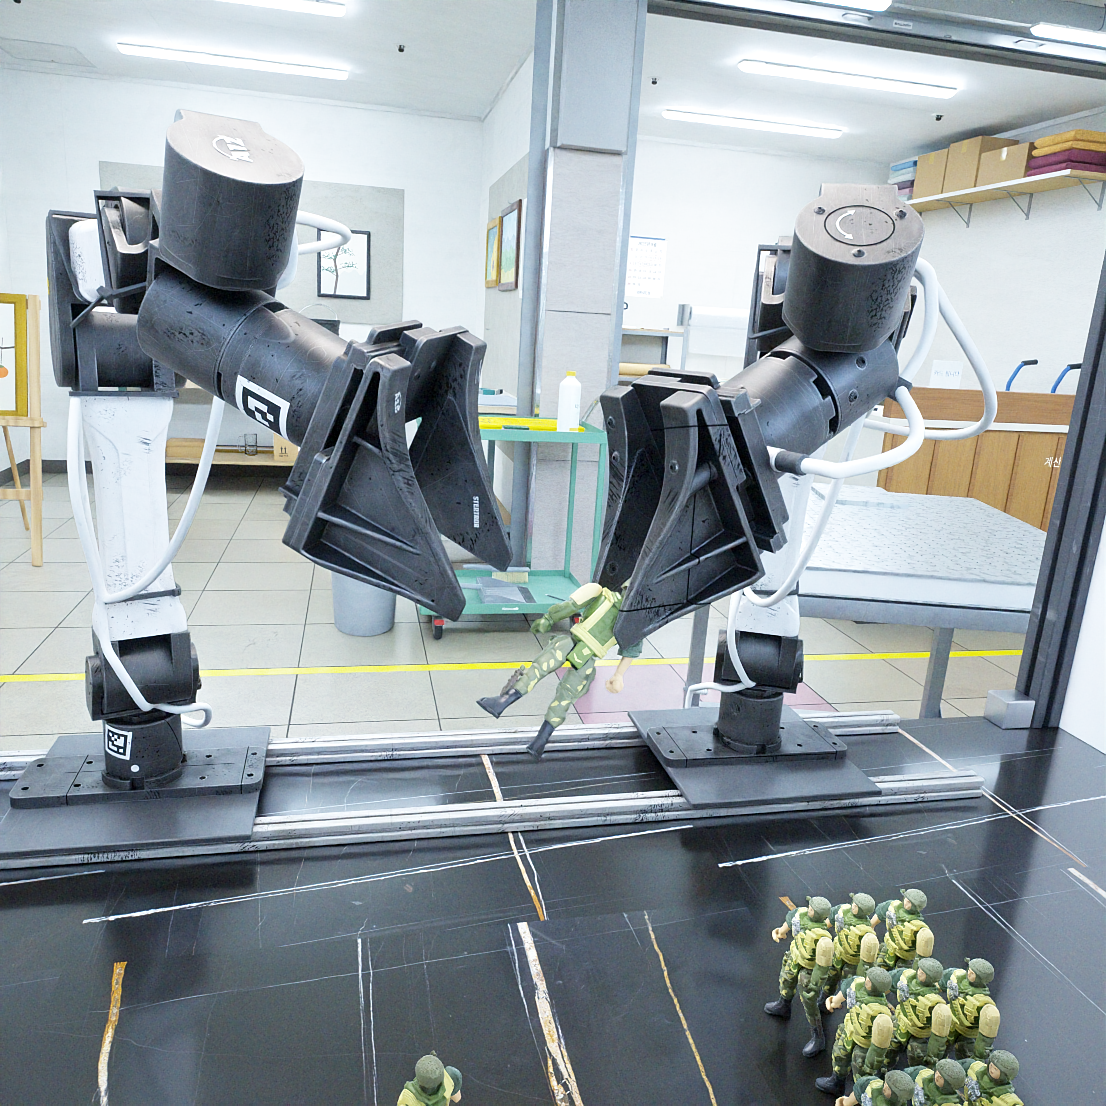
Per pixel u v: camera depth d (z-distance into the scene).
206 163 0.363
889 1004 0.610
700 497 0.424
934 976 0.503
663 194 6.341
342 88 5.402
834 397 0.444
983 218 5.664
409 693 2.860
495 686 2.956
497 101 5.356
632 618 0.425
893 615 1.647
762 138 6.051
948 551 1.813
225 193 0.367
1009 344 5.434
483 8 3.843
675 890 0.720
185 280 0.416
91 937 0.626
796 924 0.563
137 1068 0.522
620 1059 0.551
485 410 4.065
